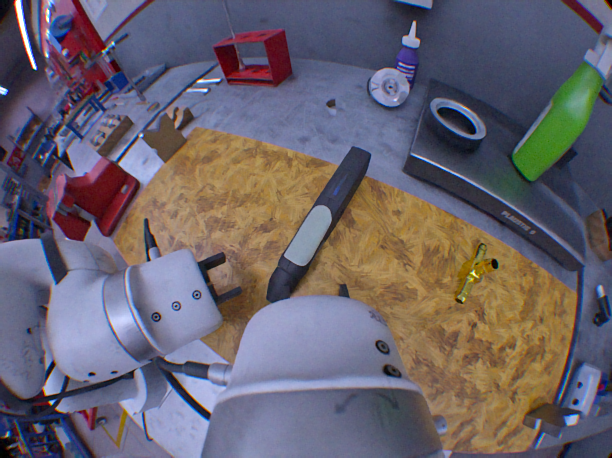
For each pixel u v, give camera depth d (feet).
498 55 0.590
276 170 0.892
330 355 0.199
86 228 0.795
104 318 0.269
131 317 0.303
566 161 0.535
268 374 0.181
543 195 0.565
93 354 0.227
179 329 0.385
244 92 1.210
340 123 0.978
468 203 0.749
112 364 0.259
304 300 0.294
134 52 1.692
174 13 1.057
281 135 0.982
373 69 1.210
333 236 0.753
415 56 0.823
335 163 0.880
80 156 1.491
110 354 0.257
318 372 0.177
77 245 0.328
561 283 0.523
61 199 0.536
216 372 0.231
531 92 0.607
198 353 1.121
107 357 0.250
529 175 0.563
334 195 0.689
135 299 0.339
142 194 0.961
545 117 0.368
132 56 1.786
